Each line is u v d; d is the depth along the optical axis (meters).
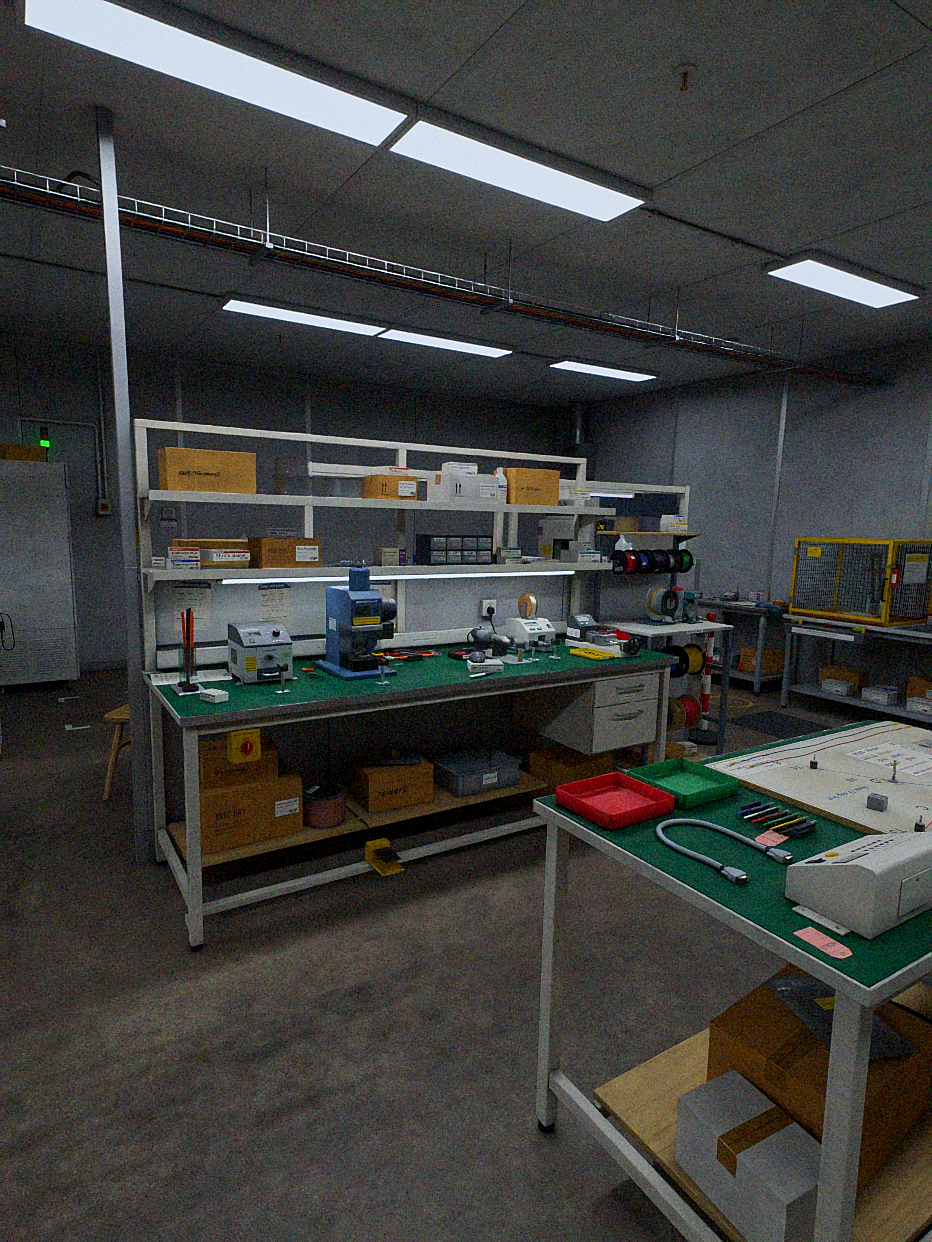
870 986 1.054
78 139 2.904
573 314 4.075
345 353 6.473
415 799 3.341
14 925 2.646
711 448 7.354
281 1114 1.839
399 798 3.300
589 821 1.594
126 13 2.108
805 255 3.863
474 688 2.948
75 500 6.547
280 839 2.953
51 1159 1.711
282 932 2.623
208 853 2.818
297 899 2.848
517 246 3.867
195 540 3.309
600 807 1.663
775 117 2.626
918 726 5.572
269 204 3.432
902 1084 1.556
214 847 2.827
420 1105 1.874
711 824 1.569
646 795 1.721
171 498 2.688
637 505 7.407
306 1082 1.941
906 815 1.633
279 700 2.571
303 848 3.281
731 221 3.508
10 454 5.646
